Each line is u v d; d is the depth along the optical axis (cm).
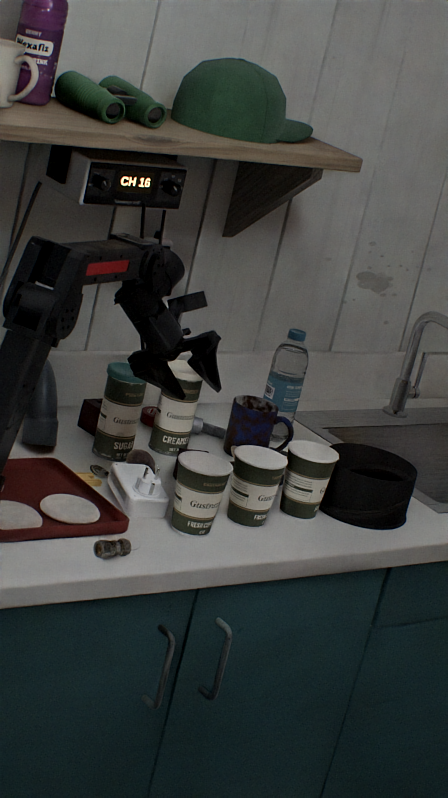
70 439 267.7
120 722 235.5
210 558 235.0
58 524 233.0
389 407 319.0
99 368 282.9
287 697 255.1
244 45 275.8
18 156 258.7
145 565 227.7
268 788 261.8
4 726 222.6
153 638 232.5
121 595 224.1
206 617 237.1
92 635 225.3
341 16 285.2
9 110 236.6
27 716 224.3
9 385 208.8
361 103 296.1
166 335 237.2
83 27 255.9
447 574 266.6
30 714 224.5
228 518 250.0
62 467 250.8
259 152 253.5
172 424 268.9
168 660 230.6
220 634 240.3
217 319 296.9
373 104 297.8
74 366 279.6
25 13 239.9
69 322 211.1
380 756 276.0
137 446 271.6
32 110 240.7
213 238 288.8
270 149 254.6
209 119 254.6
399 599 261.8
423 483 324.7
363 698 266.6
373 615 259.3
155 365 244.5
